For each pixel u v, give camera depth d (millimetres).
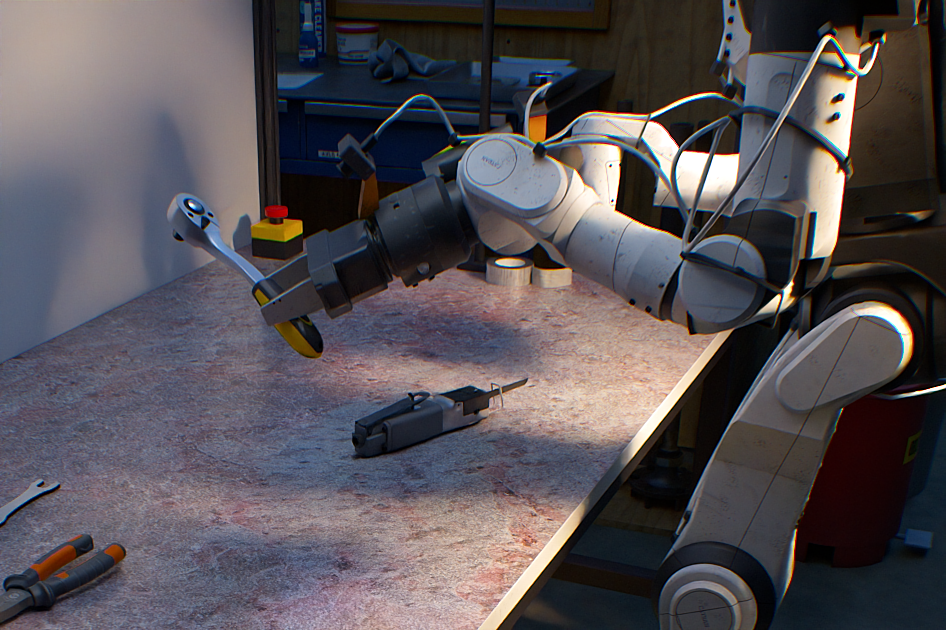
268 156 2522
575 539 1641
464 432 1773
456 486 1630
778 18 1156
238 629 1345
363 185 1366
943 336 1412
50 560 1428
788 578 1687
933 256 1378
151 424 1805
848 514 2982
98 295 2188
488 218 1355
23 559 1477
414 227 1357
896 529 3059
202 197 2397
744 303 1211
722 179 1669
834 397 1457
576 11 3192
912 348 1414
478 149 1337
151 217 2273
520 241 1407
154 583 1428
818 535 3024
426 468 1676
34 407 1861
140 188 2229
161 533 1528
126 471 1675
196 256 2419
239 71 2418
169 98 2248
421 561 1466
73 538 1465
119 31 2096
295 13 3485
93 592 1412
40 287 2056
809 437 1496
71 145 2051
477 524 1542
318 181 3663
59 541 1513
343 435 1768
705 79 3182
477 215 1350
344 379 1945
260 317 2191
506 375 1954
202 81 2322
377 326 2147
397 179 3019
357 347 2063
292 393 1899
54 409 1854
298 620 1360
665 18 3157
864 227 1399
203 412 1840
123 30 2104
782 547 1596
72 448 1738
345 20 3444
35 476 1664
